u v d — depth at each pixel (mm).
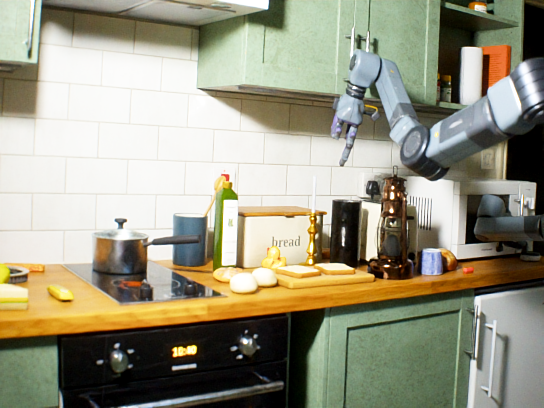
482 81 2960
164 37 2176
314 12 2173
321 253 2333
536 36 5279
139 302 1582
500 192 2608
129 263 1888
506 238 2244
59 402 1449
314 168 2569
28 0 1611
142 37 2129
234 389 1628
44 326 1390
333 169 2625
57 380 1427
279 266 2104
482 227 2305
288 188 2499
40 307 1462
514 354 2408
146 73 2143
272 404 1763
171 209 2214
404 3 2413
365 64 2026
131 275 1874
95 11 2036
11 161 1884
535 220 2118
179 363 1594
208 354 1642
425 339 2153
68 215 1998
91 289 1688
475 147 1611
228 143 2339
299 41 2141
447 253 2320
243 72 2020
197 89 2257
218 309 1660
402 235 2102
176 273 1956
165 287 1760
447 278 2176
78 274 1823
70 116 1992
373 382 2022
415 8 2447
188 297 1670
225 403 1675
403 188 2147
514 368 2413
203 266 2133
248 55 2020
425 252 2230
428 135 1687
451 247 2484
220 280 1908
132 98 2116
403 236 2097
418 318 2130
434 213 2556
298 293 1839
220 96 2313
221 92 2315
